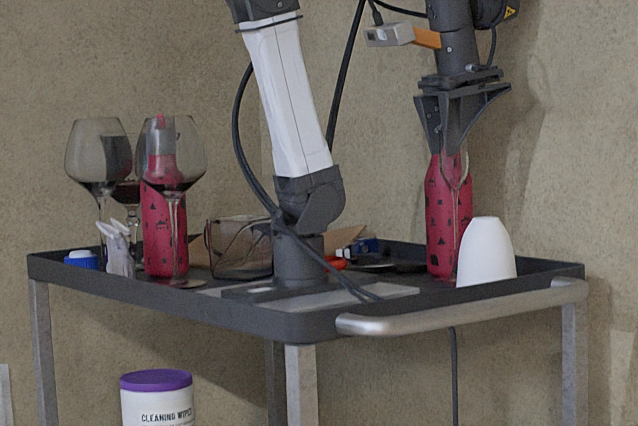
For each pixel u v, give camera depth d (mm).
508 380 1940
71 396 2217
